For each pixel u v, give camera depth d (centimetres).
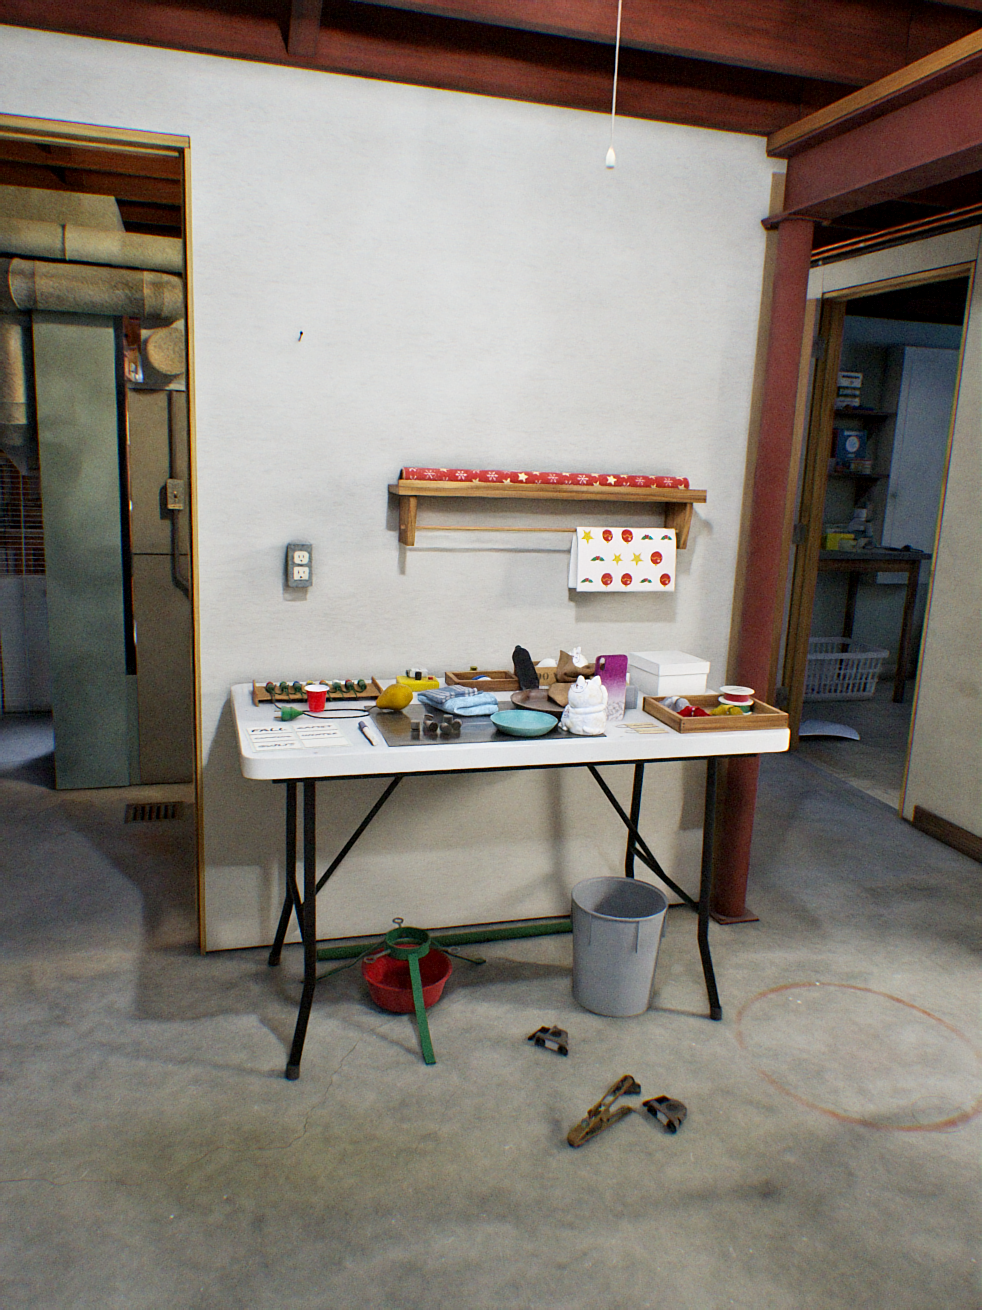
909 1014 250.0
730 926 292.5
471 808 276.9
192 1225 173.9
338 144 231.7
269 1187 183.5
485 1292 162.8
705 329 267.0
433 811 273.8
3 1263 164.4
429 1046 225.3
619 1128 203.5
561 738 213.5
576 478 254.0
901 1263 172.3
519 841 283.3
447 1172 189.2
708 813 236.6
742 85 252.4
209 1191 181.9
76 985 247.0
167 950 265.4
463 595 263.3
